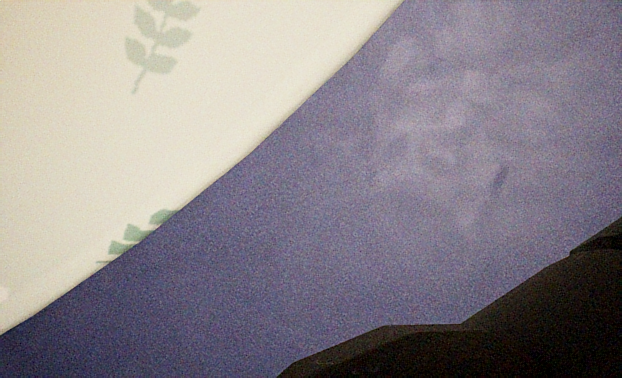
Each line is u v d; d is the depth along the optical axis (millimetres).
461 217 1277
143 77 383
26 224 397
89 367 1356
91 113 387
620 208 1256
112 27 381
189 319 1332
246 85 380
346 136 1275
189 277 1323
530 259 1276
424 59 1251
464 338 74
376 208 1285
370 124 1270
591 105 1240
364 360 72
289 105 384
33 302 404
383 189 1281
